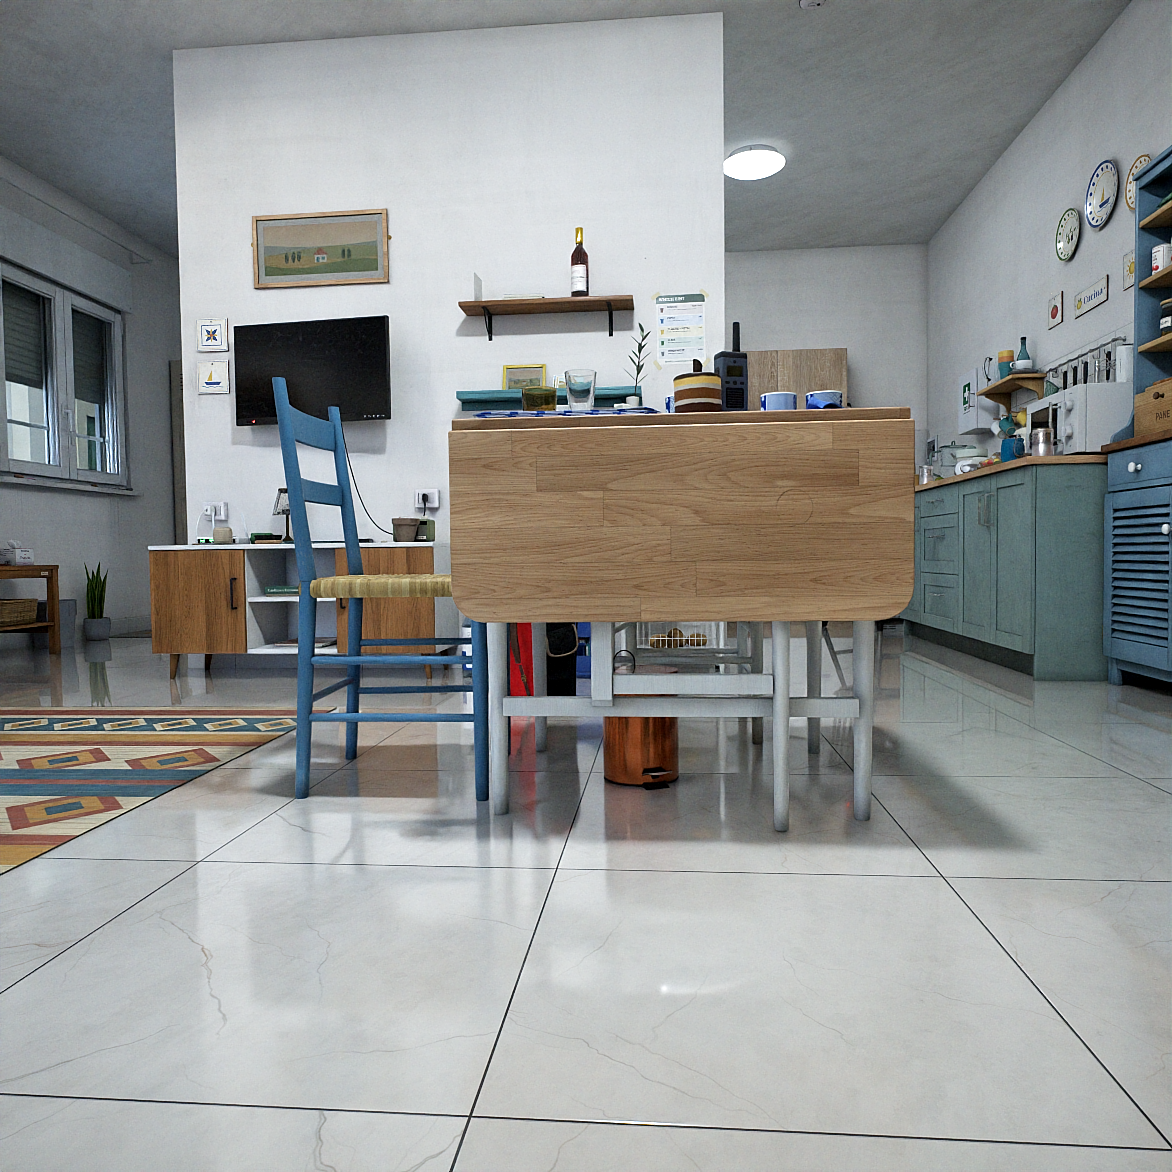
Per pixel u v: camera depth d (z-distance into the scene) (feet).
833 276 21.104
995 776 6.167
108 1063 2.793
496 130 12.153
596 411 5.075
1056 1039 2.861
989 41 12.585
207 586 11.411
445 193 12.254
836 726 7.986
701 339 12.007
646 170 11.987
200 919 3.897
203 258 12.614
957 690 9.927
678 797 5.739
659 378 12.085
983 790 5.814
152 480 20.251
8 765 6.817
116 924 3.854
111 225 18.835
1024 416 14.580
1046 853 4.602
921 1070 2.700
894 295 20.991
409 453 12.452
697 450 4.770
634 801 5.659
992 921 3.772
